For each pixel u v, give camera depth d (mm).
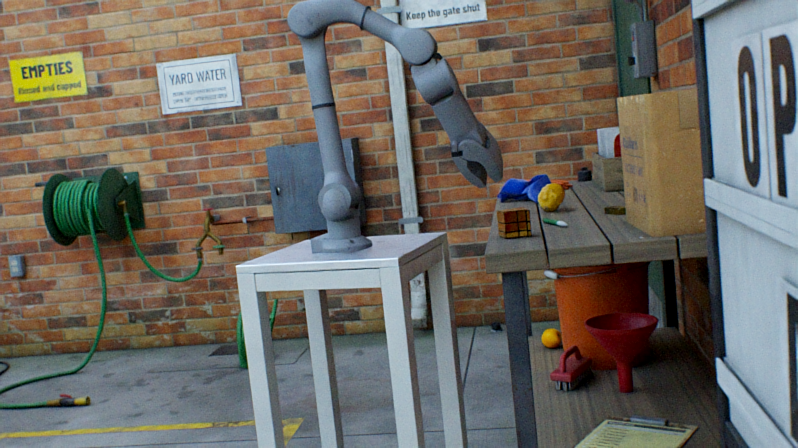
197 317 4898
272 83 4667
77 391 4213
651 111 1608
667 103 1604
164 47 4736
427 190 4607
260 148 4721
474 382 3678
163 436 3414
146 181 4847
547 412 2307
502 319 4628
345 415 3431
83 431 3581
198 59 4710
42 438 3551
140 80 4780
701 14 963
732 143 924
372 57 4566
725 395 1055
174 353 4764
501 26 4444
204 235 4654
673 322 3028
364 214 4624
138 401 3932
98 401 4001
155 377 4317
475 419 3227
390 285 1535
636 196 1745
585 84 4415
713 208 990
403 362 1546
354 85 4599
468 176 1732
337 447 1928
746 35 831
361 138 4628
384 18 1645
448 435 1827
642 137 1639
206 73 4712
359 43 4568
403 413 1560
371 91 4589
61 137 4894
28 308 5056
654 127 1611
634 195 1764
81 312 5006
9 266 4989
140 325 4958
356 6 1646
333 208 1651
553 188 2194
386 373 3953
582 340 2633
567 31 4397
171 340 4940
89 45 4802
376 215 4666
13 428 3729
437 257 1741
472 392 3547
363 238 1707
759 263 858
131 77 4786
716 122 989
